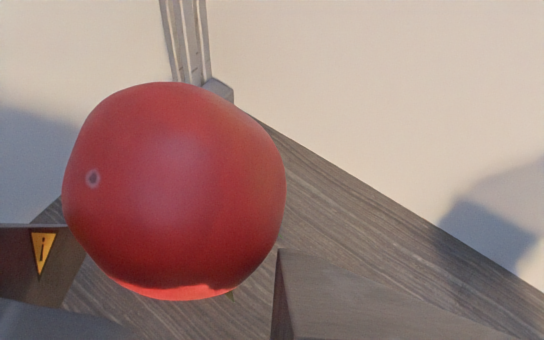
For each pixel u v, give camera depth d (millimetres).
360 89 306
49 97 291
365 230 352
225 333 296
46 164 323
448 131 280
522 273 324
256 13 318
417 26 240
